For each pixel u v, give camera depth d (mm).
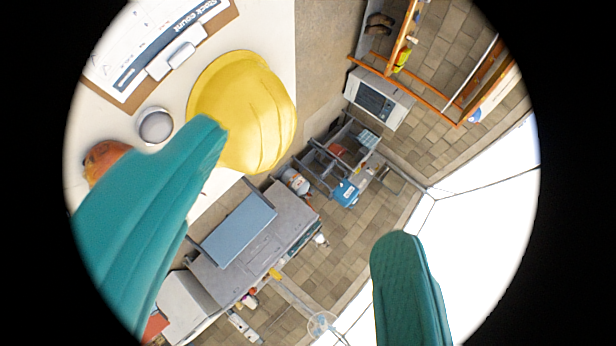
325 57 1822
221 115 279
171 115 278
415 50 1856
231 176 552
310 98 2174
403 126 2818
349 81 2483
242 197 2474
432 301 53
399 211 3189
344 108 3359
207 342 2178
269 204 929
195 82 275
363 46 2015
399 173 3513
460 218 2224
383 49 2153
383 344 55
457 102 1808
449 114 2078
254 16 269
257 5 257
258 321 2406
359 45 1926
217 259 836
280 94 306
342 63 2178
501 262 1143
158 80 214
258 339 1882
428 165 2937
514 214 1350
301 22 1250
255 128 287
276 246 2235
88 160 171
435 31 1518
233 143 297
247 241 878
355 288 2645
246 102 277
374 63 2410
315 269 2791
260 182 2622
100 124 182
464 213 2220
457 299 1309
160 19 164
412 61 1987
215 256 838
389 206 3232
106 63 143
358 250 2911
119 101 188
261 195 931
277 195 2521
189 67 250
